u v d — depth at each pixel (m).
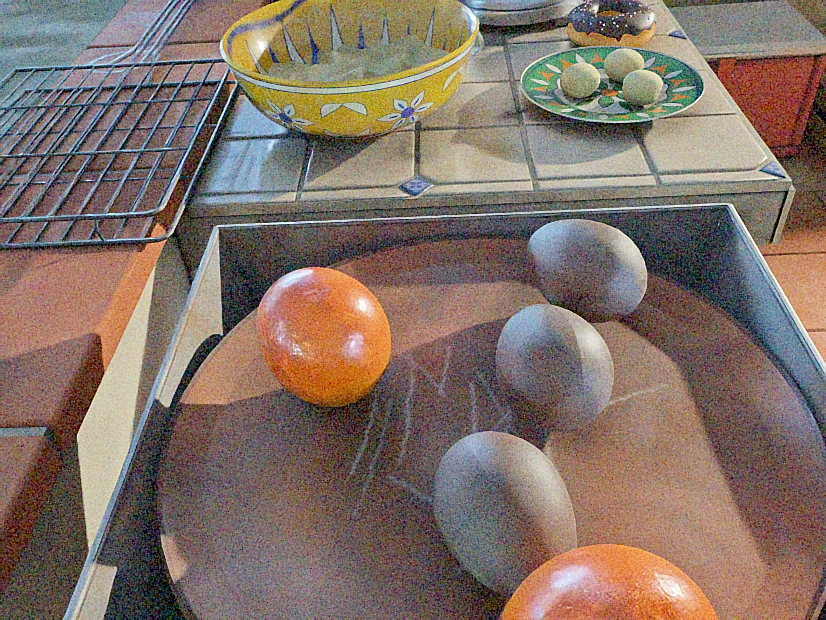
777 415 0.386
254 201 0.684
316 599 0.329
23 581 0.446
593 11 0.891
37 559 0.461
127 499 0.360
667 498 0.357
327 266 0.533
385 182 0.695
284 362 0.371
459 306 0.475
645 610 0.233
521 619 0.251
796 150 2.275
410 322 0.466
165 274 0.685
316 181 0.704
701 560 0.331
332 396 0.378
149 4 1.036
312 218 0.691
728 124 0.739
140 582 0.350
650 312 0.458
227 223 0.696
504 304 0.474
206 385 0.427
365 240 0.526
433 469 0.378
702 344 0.434
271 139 0.775
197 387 0.424
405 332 0.459
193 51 0.893
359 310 0.369
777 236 0.698
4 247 0.591
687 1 2.378
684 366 0.422
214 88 0.808
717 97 0.785
